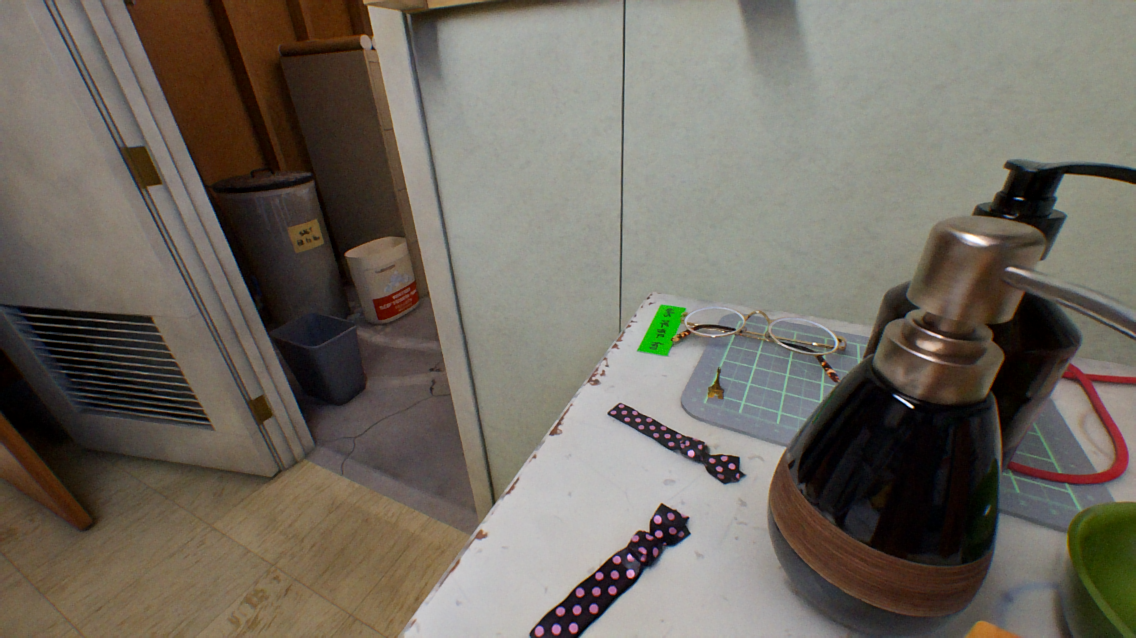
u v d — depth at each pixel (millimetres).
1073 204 370
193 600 1111
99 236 1079
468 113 580
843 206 443
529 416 804
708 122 462
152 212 1062
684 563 221
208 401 1311
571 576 217
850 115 408
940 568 151
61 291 1206
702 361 373
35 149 991
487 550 231
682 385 349
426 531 1260
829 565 170
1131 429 290
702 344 402
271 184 1974
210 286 1193
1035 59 343
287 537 1260
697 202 503
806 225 465
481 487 967
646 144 499
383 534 1257
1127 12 314
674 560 222
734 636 191
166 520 1327
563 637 191
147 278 1116
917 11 359
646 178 516
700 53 437
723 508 248
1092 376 333
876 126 403
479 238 667
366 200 2500
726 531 235
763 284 512
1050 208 187
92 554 1235
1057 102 348
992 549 157
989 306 129
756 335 407
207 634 1039
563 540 234
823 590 176
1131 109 333
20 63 894
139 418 1450
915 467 146
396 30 560
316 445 1587
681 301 482
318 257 2236
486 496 975
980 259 125
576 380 712
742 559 221
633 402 333
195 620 1068
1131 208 356
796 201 459
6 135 989
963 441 141
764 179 463
